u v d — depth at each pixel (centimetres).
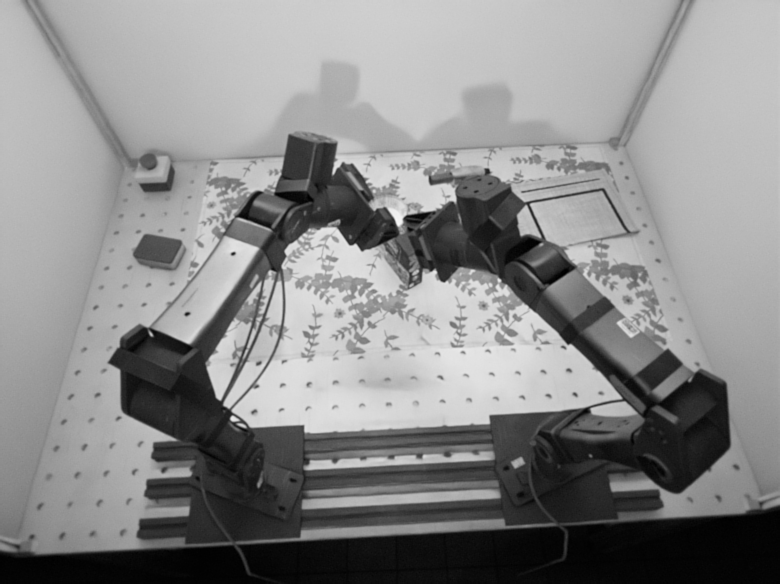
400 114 128.9
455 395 104.2
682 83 112.1
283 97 123.0
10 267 93.1
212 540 87.7
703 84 105.0
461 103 127.1
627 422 67.0
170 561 142.0
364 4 105.4
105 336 111.6
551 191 130.8
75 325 111.9
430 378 106.1
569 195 130.1
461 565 161.1
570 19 110.4
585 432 73.5
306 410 104.1
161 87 119.1
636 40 115.3
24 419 94.8
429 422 101.4
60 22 105.3
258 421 101.8
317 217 74.6
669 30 112.8
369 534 91.3
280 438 96.4
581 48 116.2
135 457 98.5
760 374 92.9
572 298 61.3
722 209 101.0
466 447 98.9
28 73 100.6
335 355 108.8
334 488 94.5
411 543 164.3
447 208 76.4
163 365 55.7
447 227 75.6
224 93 121.3
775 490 90.6
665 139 119.7
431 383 105.6
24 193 97.8
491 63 118.2
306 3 104.6
